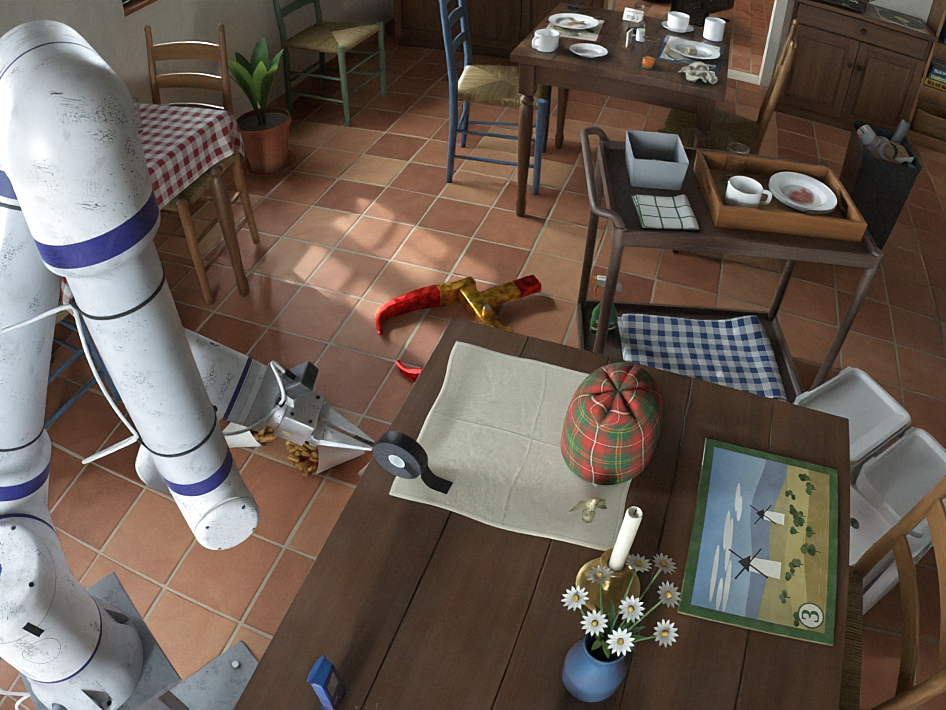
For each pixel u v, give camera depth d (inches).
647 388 41.54
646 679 34.15
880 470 60.03
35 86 18.17
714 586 37.81
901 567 44.62
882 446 61.88
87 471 78.11
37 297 26.53
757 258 110.27
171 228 115.05
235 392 37.28
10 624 25.56
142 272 24.40
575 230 114.32
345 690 33.66
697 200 68.82
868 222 108.03
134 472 78.37
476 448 45.22
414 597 37.70
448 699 33.49
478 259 108.22
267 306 100.08
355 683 33.97
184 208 87.85
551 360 51.01
